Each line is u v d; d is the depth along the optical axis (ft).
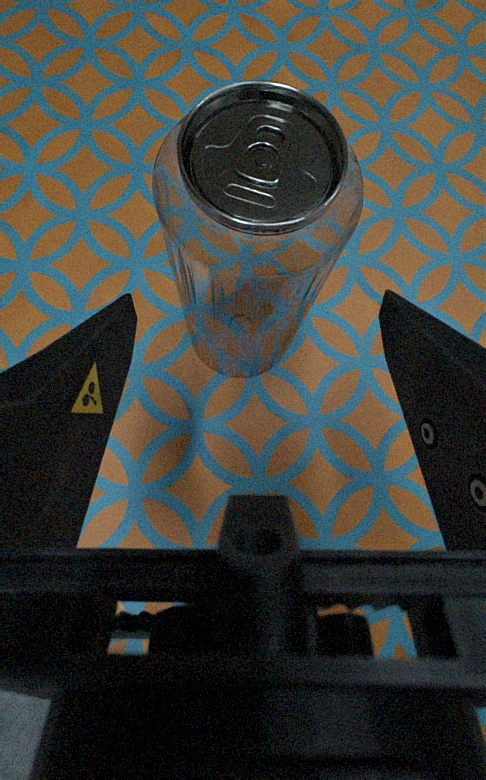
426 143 1.071
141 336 0.910
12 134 1.004
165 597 0.219
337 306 0.954
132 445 0.857
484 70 1.137
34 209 0.963
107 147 1.012
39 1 1.099
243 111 0.420
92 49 1.074
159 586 0.206
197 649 0.165
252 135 0.411
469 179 1.054
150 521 0.826
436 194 1.038
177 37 1.100
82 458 0.328
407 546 0.845
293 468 0.866
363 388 0.914
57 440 0.290
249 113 0.420
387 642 0.803
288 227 0.383
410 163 1.054
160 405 0.879
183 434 0.868
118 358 0.373
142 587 0.207
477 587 0.166
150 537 0.819
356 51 1.125
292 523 0.172
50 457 0.284
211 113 0.419
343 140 0.403
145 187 0.993
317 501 0.854
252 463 0.863
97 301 0.922
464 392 0.274
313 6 1.152
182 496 0.840
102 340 0.340
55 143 1.006
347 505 0.856
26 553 0.220
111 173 0.996
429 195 1.036
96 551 0.220
